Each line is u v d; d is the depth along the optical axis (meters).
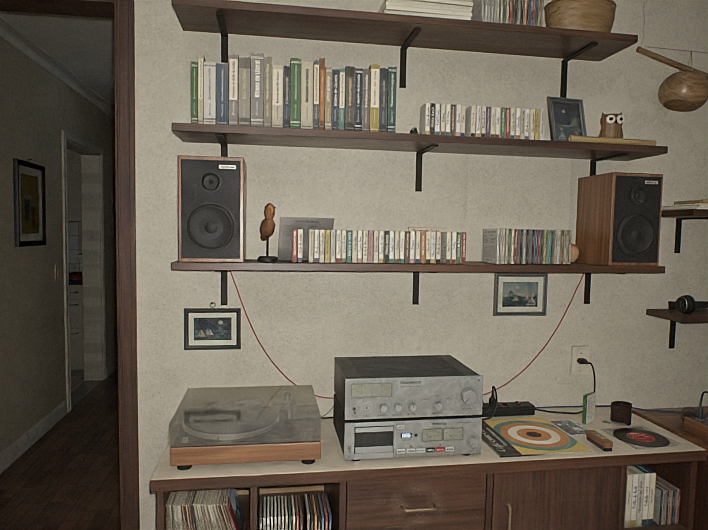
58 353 3.991
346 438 1.600
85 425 3.892
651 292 2.215
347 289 2.016
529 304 2.128
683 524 1.804
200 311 1.926
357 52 1.960
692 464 1.771
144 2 1.835
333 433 1.848
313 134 1.719
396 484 1.613
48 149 3.783
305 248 1.864
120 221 1.859
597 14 1.864
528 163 2.092
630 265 1.916
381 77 1.778
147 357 1.920
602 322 2.190
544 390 2.171
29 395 3.504
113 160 5.372
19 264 3.354
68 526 2.563
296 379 2.009
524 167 2.091
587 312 2.176
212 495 1.610
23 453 3.383
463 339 2.101
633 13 2.117
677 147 2.188
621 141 1.892
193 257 1.676
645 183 1.898
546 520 1.701
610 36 1.853
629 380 2.228
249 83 1.709
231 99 1.708
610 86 2.123
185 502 1.559
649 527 1.796
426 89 2.009
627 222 1.895
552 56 2.042
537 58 2.068
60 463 3.252
